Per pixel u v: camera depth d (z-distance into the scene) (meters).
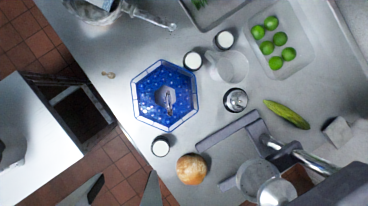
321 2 0.612
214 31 0.666
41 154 0.770
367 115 0.708
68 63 1.483
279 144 0.563
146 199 0.150
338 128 0.707
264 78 0.694
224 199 0.710
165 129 0.672
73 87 1.366
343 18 0.608
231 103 0.648
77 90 1.503
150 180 0.177
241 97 0.643
